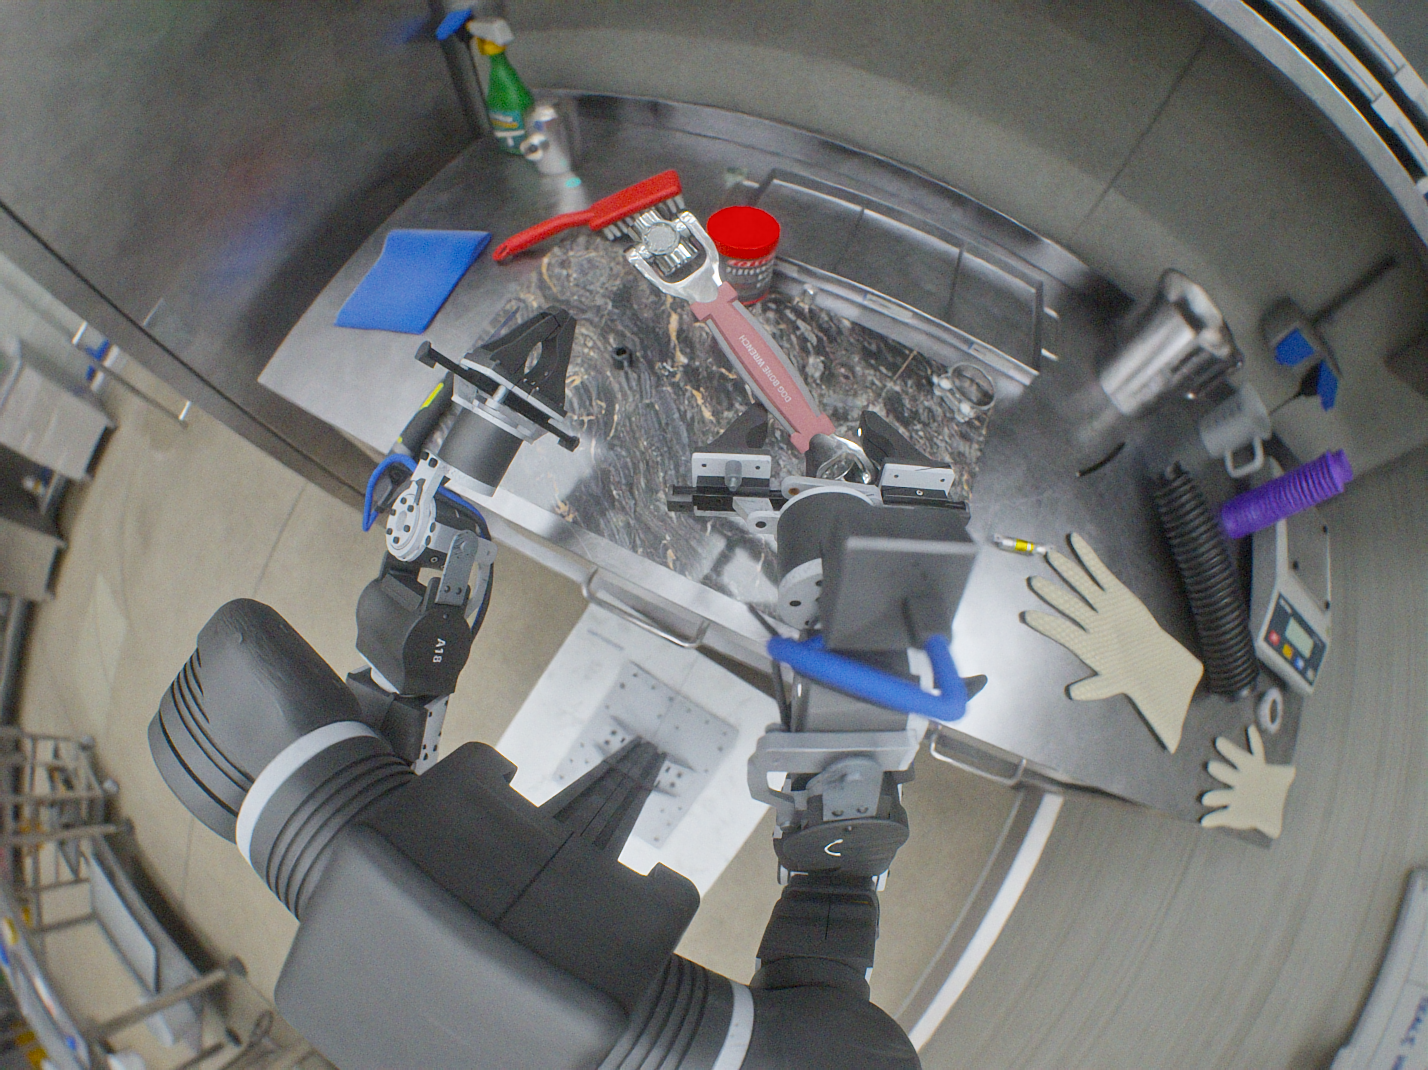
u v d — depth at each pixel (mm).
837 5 380
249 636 154
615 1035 98
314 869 122
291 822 127
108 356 1504
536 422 396
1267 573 440
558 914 138
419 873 111
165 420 1520
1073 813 1031
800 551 246
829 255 578
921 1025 950
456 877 122
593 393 517
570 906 148
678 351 532
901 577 145
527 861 162
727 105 621
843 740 192
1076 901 822
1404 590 270
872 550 140
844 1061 127
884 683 122
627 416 511
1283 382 450
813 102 561
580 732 840
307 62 319
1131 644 459
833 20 406
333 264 643
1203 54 170
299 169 452
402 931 98
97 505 1395
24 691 1042
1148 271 509
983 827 1227
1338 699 374
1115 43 239
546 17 492
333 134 463
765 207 600
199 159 279
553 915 136
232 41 191
